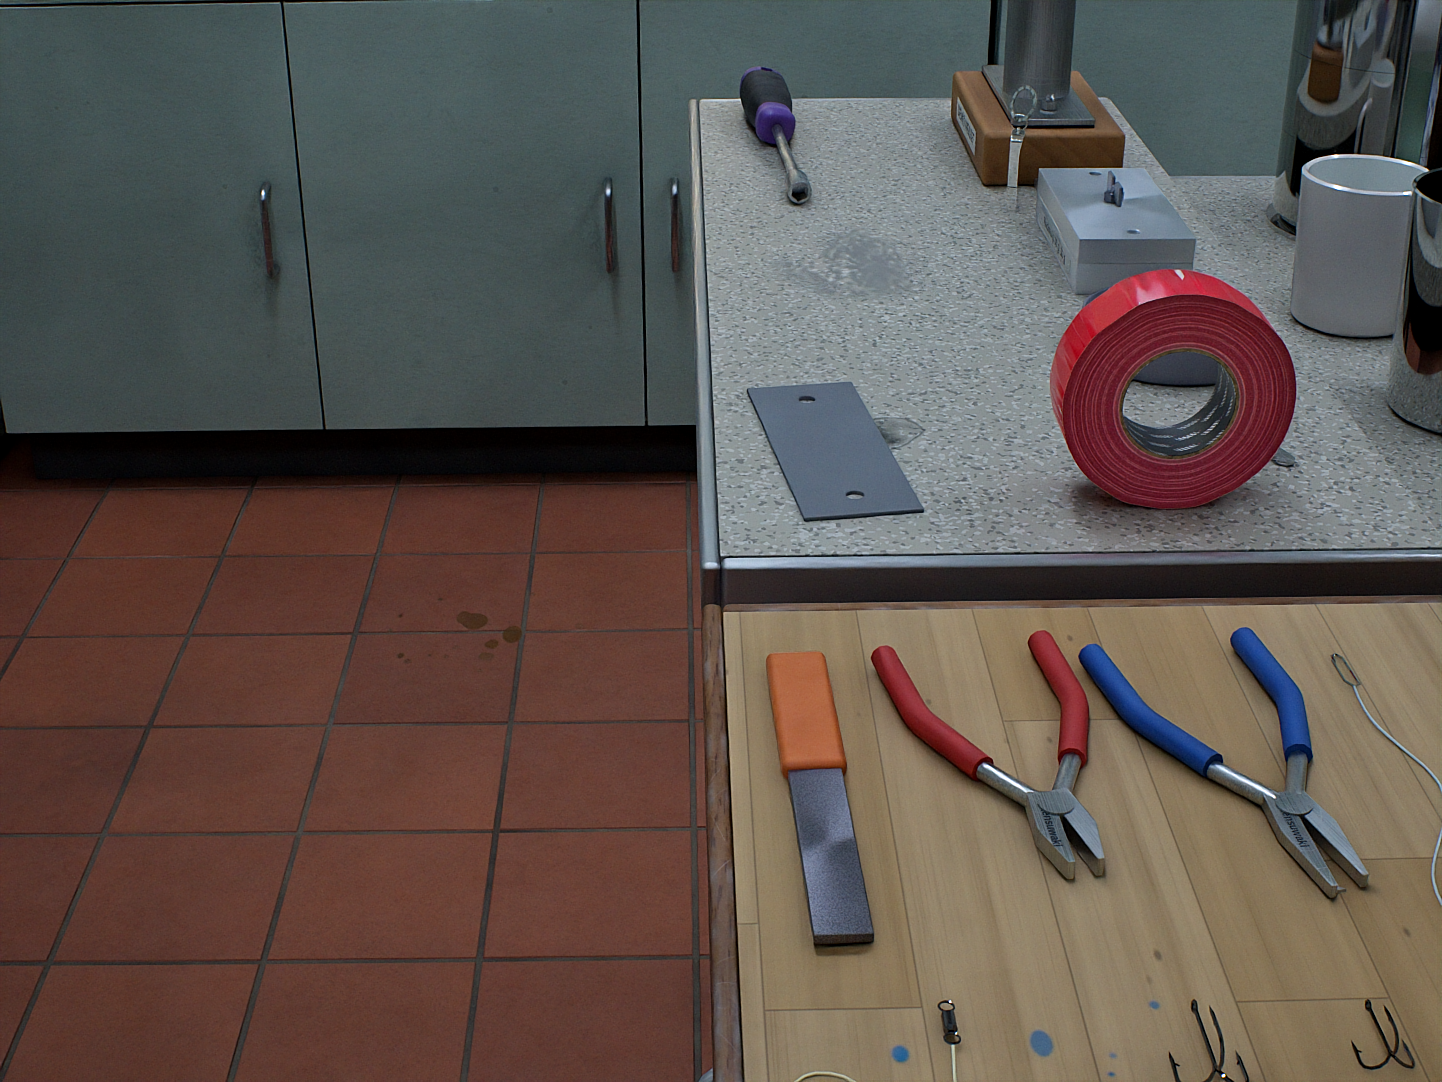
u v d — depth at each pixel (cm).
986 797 64.3
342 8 233.8
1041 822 61.7
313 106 239.3
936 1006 55.2
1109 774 65.4
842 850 60.8
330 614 236.1
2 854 193.2
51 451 267.8
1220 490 82.6
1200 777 65.2
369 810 200.0
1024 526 81.6
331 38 235.4
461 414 258.9
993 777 64.2
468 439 268.3
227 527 256.5
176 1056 167.6
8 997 174.2
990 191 122.4
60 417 257.9
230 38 235.1
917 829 62.7
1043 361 97.6
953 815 63.4
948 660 72.0
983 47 237.5
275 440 267.8
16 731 213.1
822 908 58.3
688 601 238.9
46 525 257.2
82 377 255.3
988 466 86.8
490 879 190.0
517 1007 173.3
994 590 79.5
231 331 252.8
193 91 238.1
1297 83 129.6
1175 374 94.3
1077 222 107.0
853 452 87.6
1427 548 79.9
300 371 255.6
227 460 269.0
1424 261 101.2
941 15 235.6
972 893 59.8
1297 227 117.2
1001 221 117.2
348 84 238.1
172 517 259.2
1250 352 79.7
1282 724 66.9
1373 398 108.4
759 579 79.0
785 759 65.0
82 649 228.7
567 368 256.1
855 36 236.6
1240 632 72.0
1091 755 66.4
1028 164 122.6
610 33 235.9
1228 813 63.4
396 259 248.7
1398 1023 54.4
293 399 257.4
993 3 240.3
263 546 251.7
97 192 243.7
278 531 255.5
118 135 240.4
